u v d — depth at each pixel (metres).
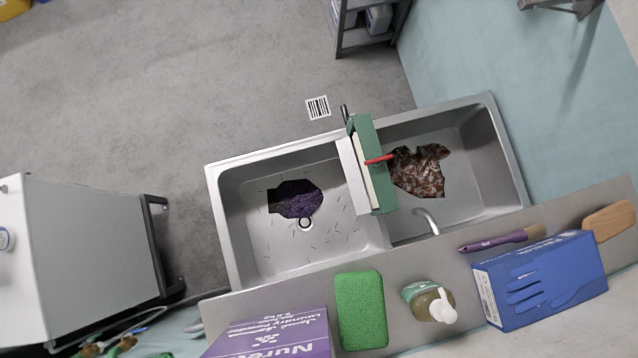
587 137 0.934
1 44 2.357
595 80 0.849
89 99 2.272
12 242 0.974
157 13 2.371
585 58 0.861
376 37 2.202
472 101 1.318
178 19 2.361
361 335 0.593
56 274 1.077
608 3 0.728
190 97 2.268
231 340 0.519
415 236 1.513
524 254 0.597
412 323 0.643
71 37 2.351
